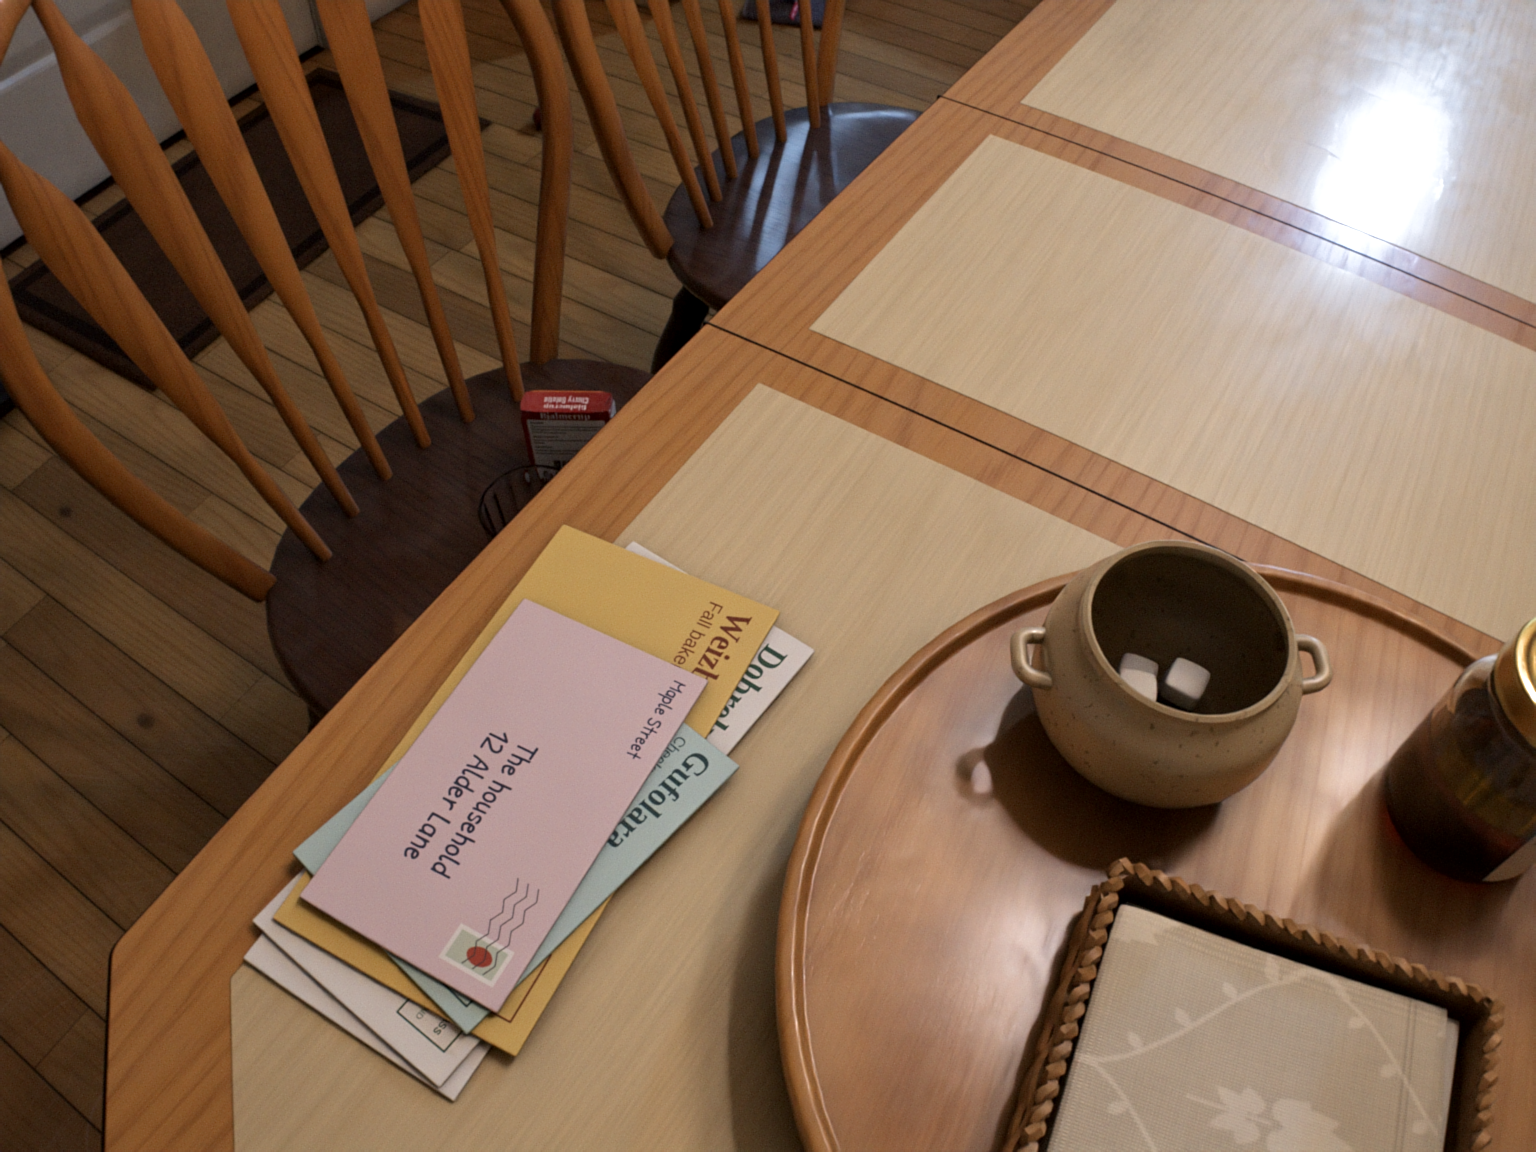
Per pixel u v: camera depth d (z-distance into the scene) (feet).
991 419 2.066
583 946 1.486
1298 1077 1.196
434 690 1.715
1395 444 2.055
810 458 1.999
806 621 1.799
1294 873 1.425
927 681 1.594
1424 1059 1.205
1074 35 2.933
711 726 1.660
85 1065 3.627
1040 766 1.517
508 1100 1.364
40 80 5.966
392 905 1.471
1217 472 2.001
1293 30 3.019
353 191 6.524
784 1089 1.381
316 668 2.920
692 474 1.973
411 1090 1.366
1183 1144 1.156
